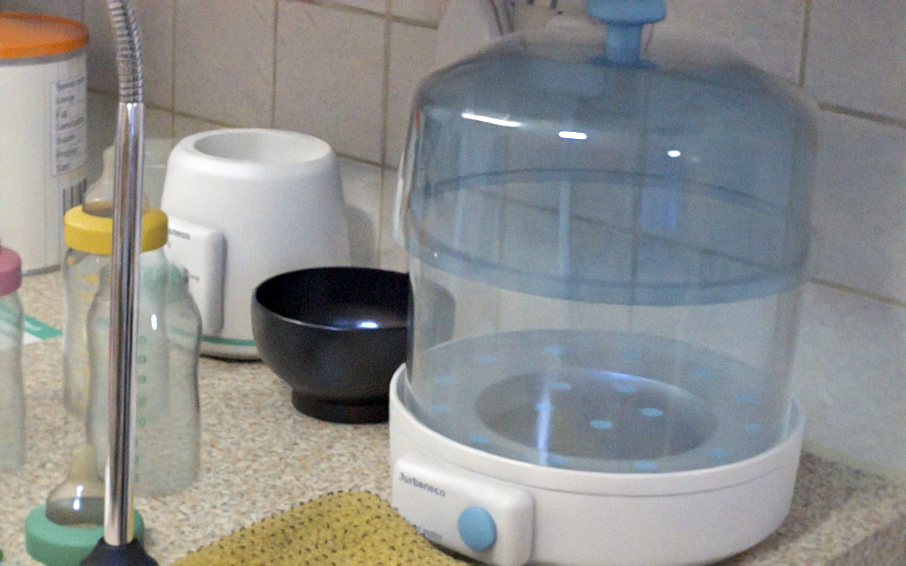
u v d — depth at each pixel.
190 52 1.458
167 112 1.487
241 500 1.074
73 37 1.403
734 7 1.153
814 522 1.080
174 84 1.477
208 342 1.268
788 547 1.048
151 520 1.043
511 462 0.986
